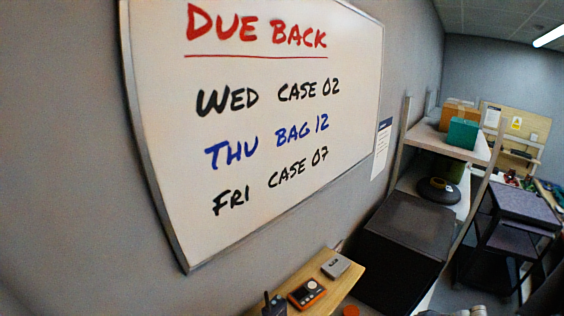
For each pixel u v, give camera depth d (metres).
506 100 1.834
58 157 0.157
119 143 0.208
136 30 0.175
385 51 0.683
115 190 0.216
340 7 0.410
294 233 0.551
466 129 0.865
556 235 0.857
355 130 0.618
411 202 0.943
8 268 0.113
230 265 0.405
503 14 1.009
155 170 0.241
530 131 1.680
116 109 0.196
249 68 0.300
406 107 0.980
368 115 0.664
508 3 0.813
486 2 0.943
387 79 0.756
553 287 0.831
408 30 0.854
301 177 0.477
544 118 1.501
